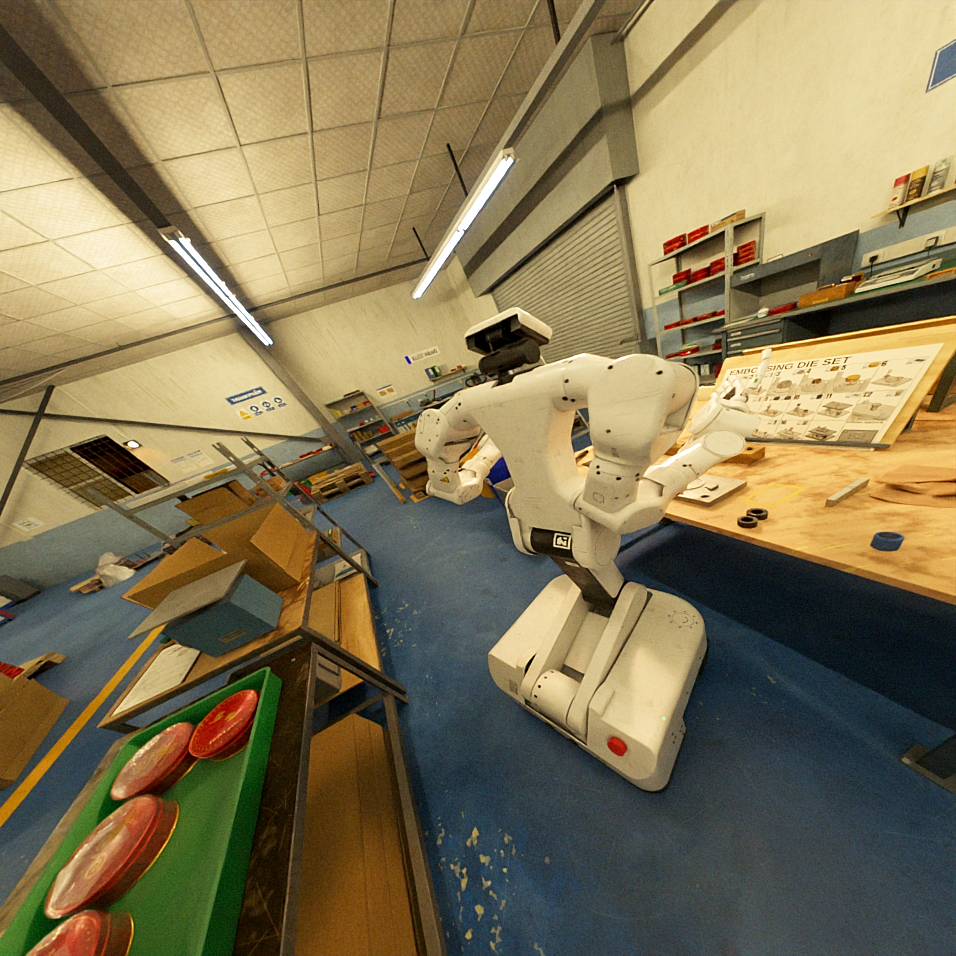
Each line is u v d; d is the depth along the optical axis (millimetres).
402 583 2156
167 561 1374
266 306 5119
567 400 486
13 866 1254
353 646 1482
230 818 547
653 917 664
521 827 858
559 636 950
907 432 767
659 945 633
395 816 900
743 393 661
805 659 984
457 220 3711
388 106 2538
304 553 1577
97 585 4899
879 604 1053
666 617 926
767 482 775
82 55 1614
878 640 965
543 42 2480
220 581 1006
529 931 701
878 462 708
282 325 6233
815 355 826
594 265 4083
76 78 1691
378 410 7218
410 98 2538
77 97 1769
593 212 3674
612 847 771
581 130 3032
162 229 2197
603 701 763
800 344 907
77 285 3220
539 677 901
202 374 6091
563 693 831
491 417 603
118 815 638
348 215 3735
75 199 2337
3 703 1884
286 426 6998
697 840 736
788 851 681
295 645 1400
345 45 2002
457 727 1157
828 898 618
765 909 630
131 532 6745
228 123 2206
